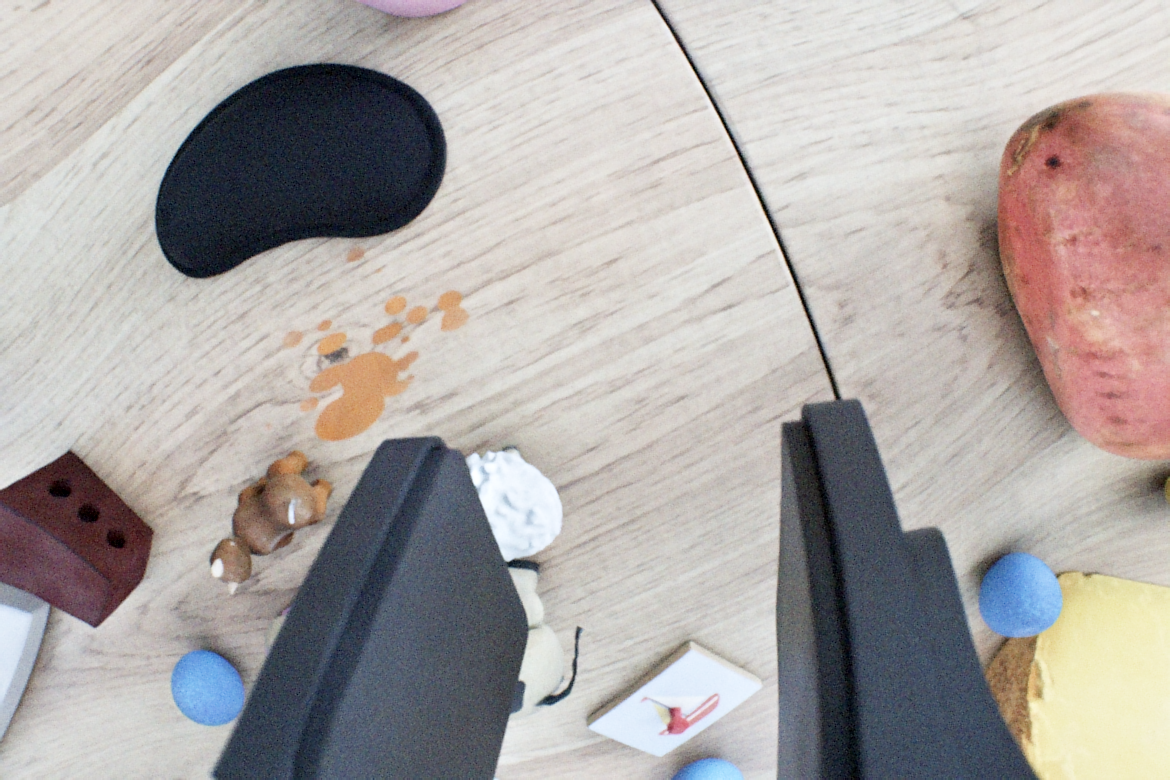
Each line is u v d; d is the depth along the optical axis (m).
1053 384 0.214
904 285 0.235
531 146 0.220
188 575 0.289
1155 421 0.187
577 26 0.205
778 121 0.215
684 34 0.205
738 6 0.199
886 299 0.237
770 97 0.212
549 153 0.221
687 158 0.221
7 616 0.289
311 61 0.207
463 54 0.208
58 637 0.316
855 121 0.213
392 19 0.202
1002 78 0.200
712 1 0.199
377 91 0.203
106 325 0.241
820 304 0.238
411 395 0.252
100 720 0.344
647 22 0.204
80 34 0.197
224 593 0.291
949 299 0.236
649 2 0.201
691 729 0.308
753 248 0.232
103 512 0.256
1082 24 0.194
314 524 0.247
